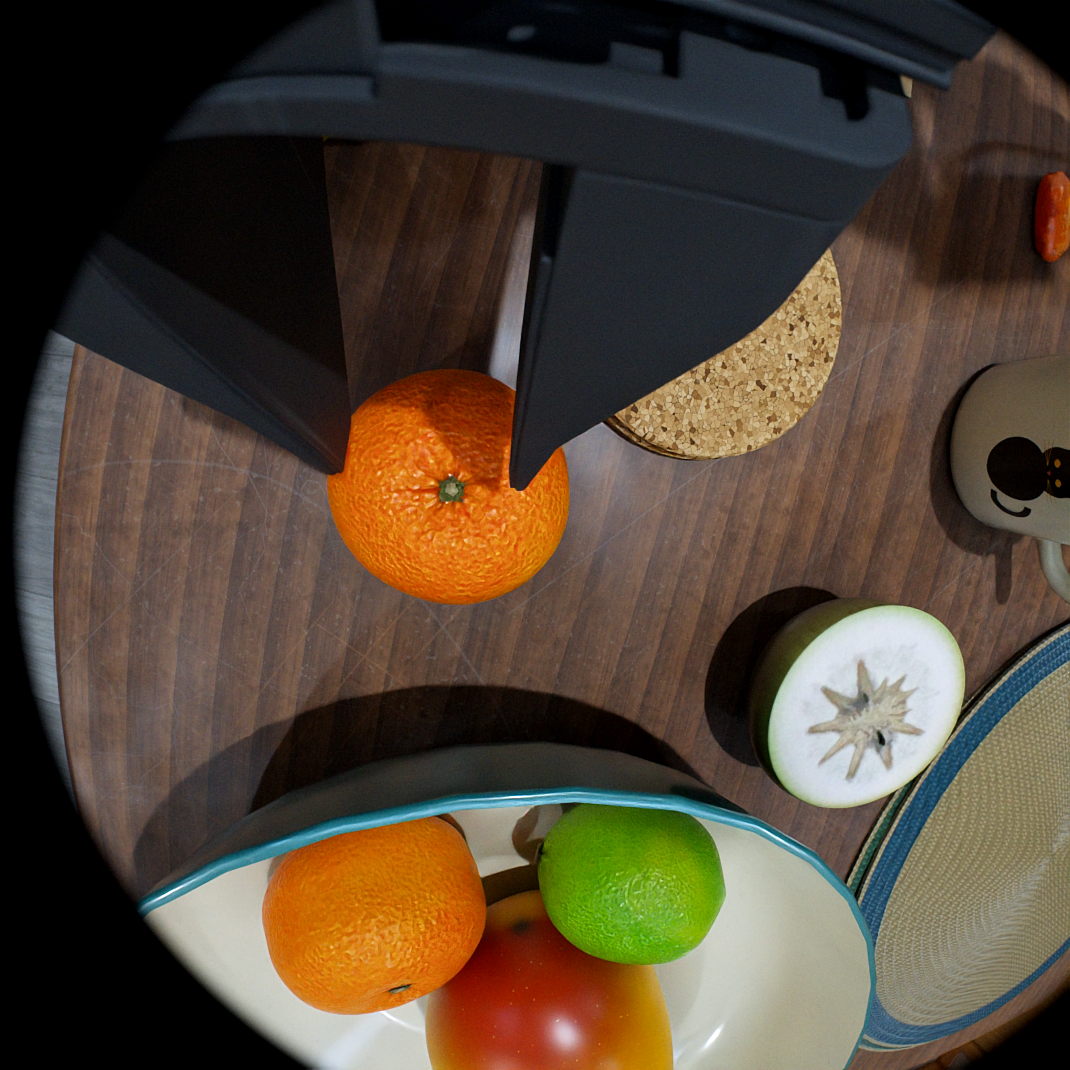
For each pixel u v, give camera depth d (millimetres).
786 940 190
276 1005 157
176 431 142
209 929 138
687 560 199
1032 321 234
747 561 207
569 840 149
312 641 164
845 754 184
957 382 225
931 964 286
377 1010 130
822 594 221
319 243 78
